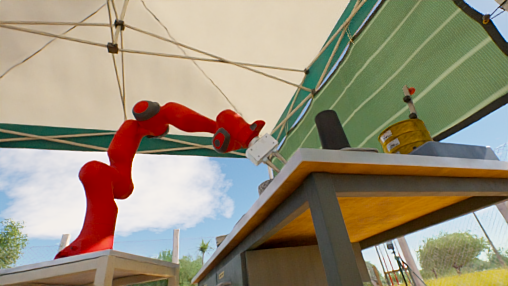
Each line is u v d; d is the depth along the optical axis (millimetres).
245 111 2837
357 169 502
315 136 1930
